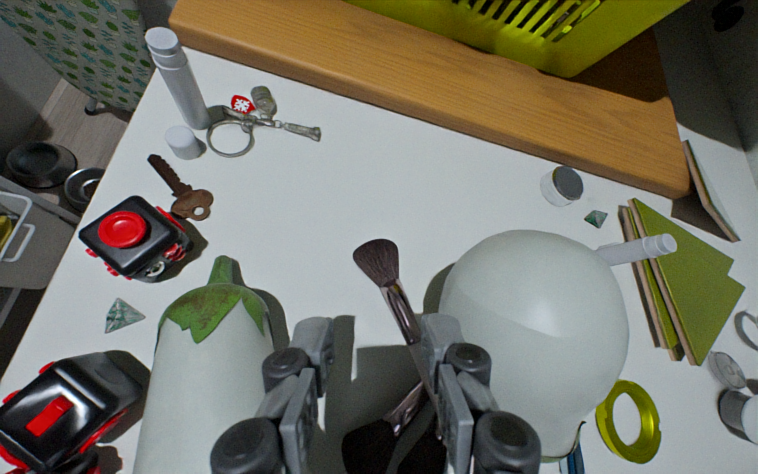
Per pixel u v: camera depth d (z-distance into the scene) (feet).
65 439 0.397
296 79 0.780
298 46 0.747
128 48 2.395
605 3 0.764
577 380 0.327
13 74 2.985
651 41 1.260
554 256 0.355
